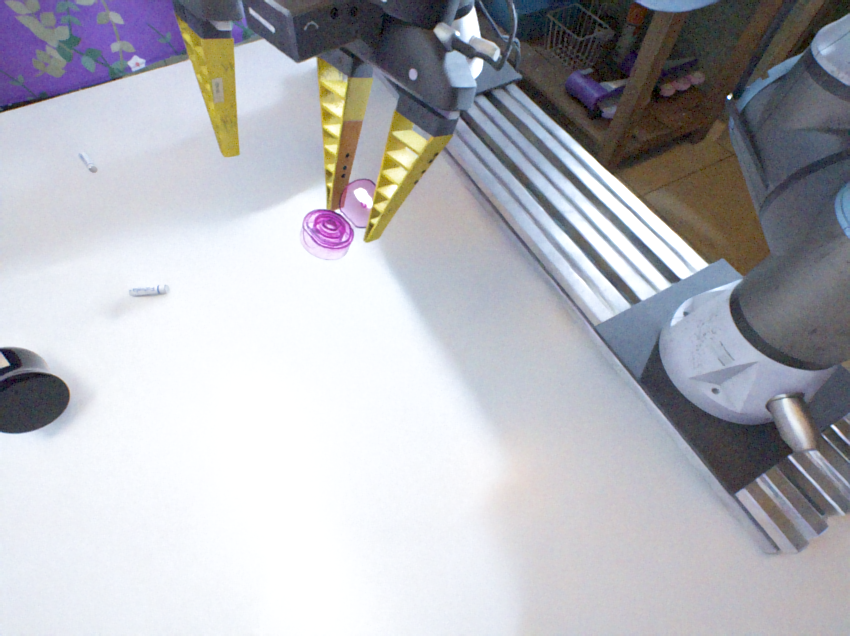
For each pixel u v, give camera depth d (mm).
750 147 324
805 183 276
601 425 418
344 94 303
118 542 373
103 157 624
